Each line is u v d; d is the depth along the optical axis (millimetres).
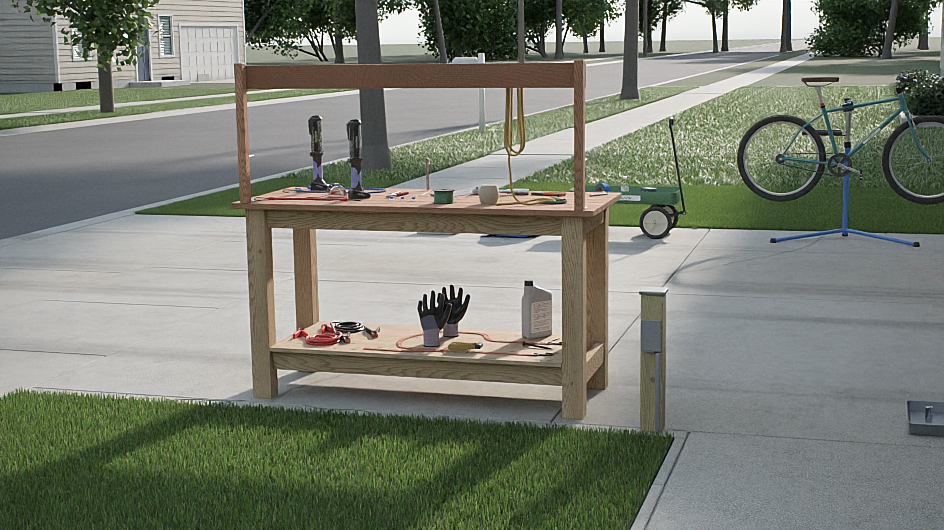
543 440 5265
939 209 11894
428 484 4816
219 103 33774
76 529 4403
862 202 12585
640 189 10926
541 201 5638
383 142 16244
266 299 5927
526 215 5506
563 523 4357
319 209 5756
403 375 5838
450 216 5660
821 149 10143
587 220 5597
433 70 5554
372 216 5758
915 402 5641
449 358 5731
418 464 5052
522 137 5542
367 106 16130
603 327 6032
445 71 5540
